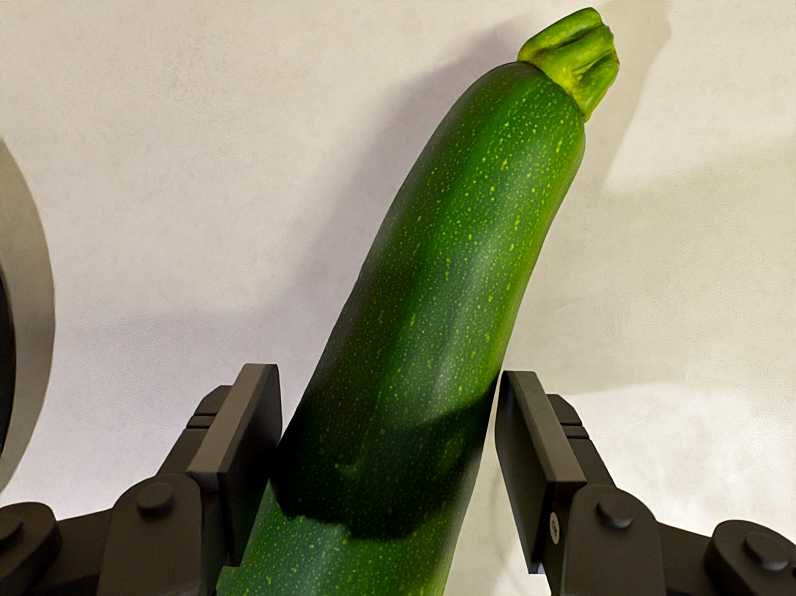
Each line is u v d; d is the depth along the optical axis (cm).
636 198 13.5
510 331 11.4
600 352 13.5
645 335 13.4
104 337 14.9
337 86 14.3
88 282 15.0
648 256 13.4
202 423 9.8
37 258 15.1
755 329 13.2
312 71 14.4
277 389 11.6
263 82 14.5
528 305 13.7
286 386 14.4
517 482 10.0
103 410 14.9
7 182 15.3
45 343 15.1
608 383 13.5
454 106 11.4
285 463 10.6
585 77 11.0
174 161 14.8
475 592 13.8
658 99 13.5
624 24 13.6
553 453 8.8
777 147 13.2
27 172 15.2
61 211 15.1
